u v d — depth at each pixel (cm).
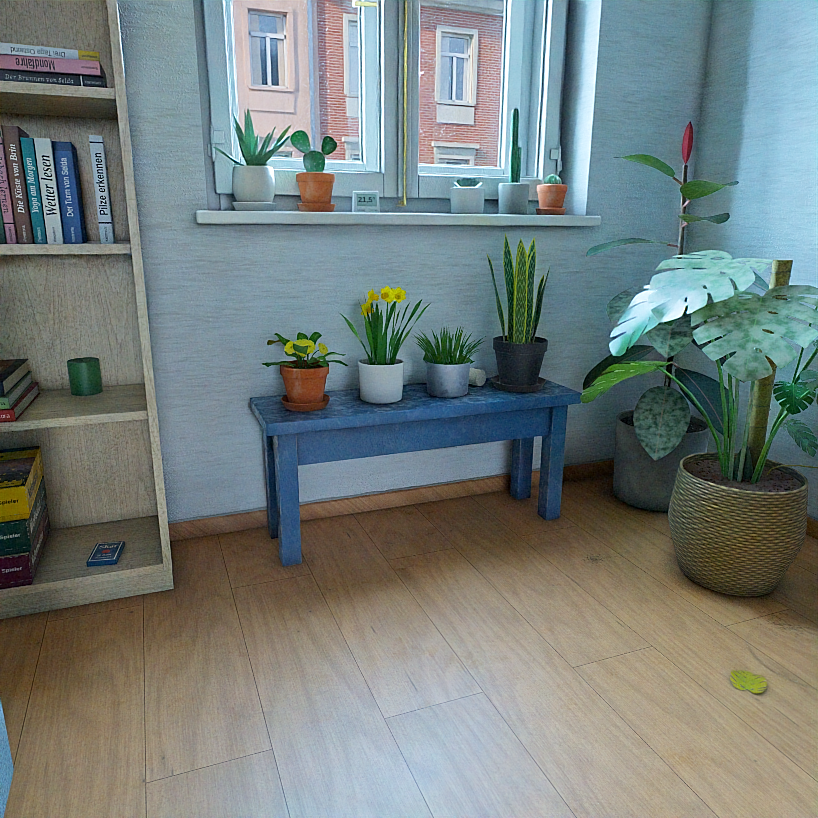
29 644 133.8
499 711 116.2
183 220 160.5
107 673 125.4
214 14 162.2
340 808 96.7
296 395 161.5
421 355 192.5
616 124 196.7
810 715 115.7
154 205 157.4
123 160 125.5
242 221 161.7
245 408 177.6
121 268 155.5
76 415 135.8
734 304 128.6
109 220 130.7
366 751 107.2
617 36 189.7
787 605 149.4
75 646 133.3
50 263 150.0
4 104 129.8
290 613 145.1
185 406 171.8
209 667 127.3
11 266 147.4
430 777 102.2
